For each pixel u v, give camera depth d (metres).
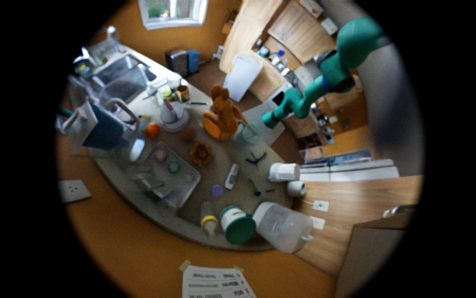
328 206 0.326
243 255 0.210
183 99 0.344
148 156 0.238
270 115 0.667
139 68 0.231
